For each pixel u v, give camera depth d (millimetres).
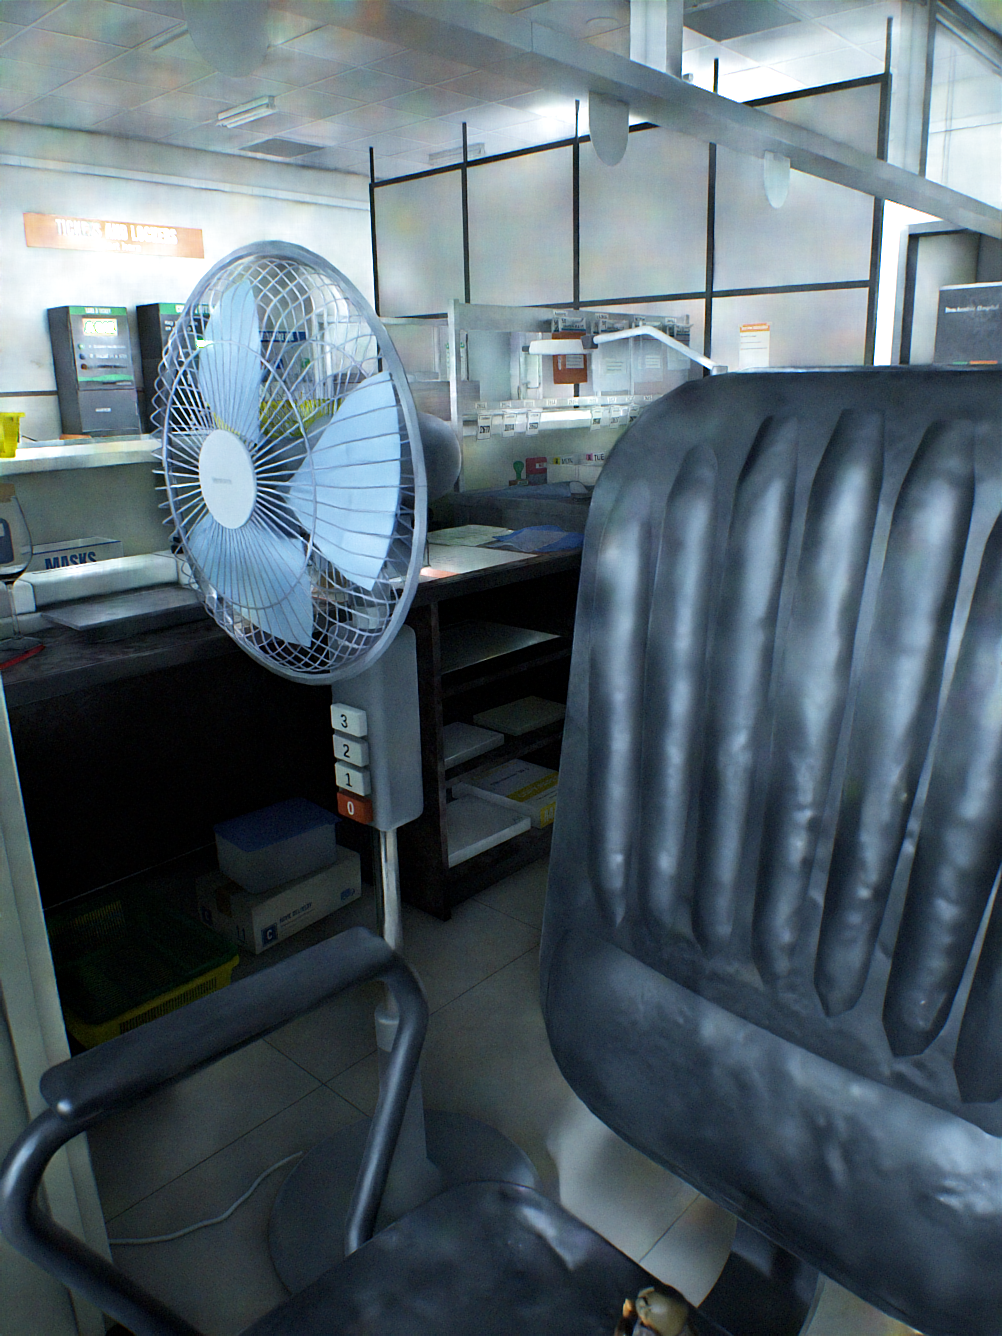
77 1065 656
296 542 1007
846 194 5547
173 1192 1388
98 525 2061
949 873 585
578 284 6922
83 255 7343
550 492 2619
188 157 7817
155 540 2166
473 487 2892
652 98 2396
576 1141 1476
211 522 1050
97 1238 1120
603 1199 1367
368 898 2197
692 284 6336
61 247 7209
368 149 8109
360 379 2930
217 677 2297
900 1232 614
